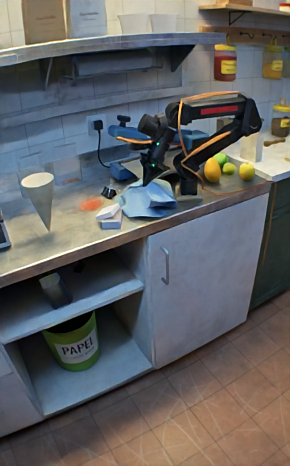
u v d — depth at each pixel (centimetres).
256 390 144.7
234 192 117.5
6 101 112.5
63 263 93.1
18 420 115.3
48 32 94.2
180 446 124.0
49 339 132.1
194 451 121.7
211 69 151.5
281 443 120.7
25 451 120.4
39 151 128.7
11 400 108.1
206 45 143.7
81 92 126.1
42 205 90.9
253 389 145.3
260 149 140.0
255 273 151.0
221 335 174.6
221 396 143.7
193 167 108.0
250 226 131.6
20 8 98.4
